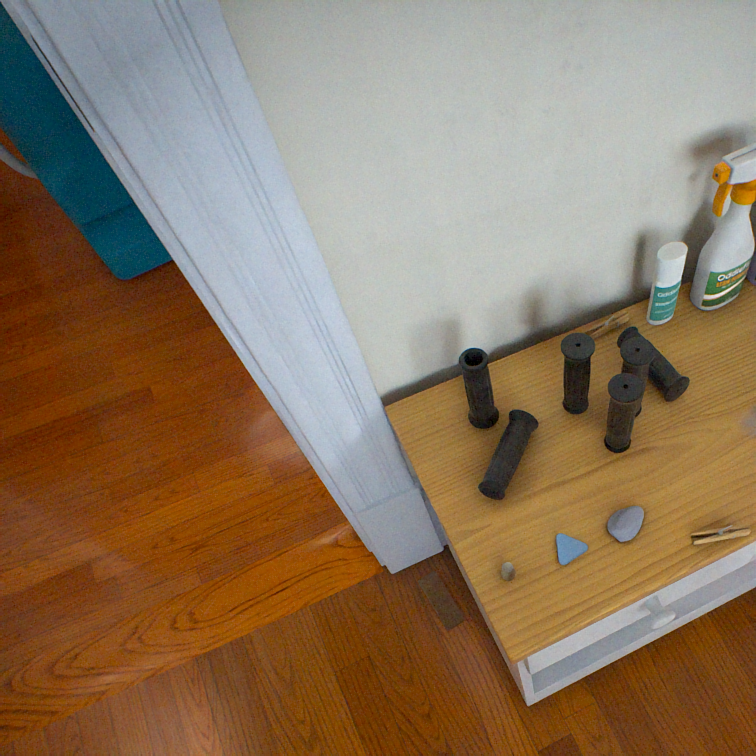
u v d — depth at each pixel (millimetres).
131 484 1404
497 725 1187
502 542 792
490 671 1229
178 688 1219
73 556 1333
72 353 1556
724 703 1202
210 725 1190
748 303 950
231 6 480
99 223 1541
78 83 462
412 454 845
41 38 447
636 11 626
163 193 542
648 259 930
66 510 1378
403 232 705
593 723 1188
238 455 1433
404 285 764
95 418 1477
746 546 879
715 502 813
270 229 615
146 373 1530
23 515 1374
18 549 1341
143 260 1632
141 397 1501
